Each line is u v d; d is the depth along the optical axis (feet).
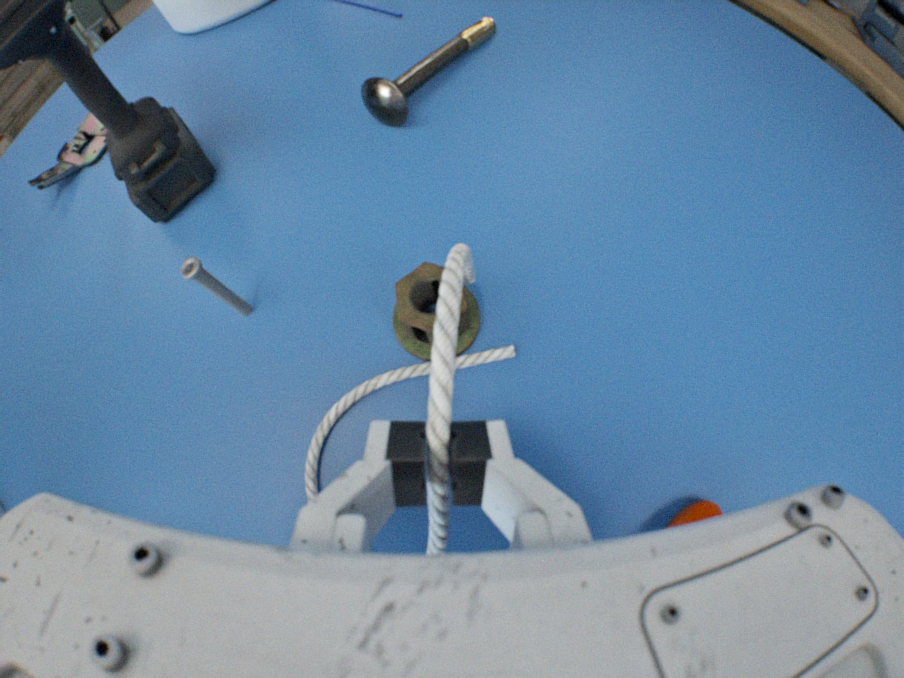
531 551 0.186
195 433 0.637
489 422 0.328
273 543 0.569
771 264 0.673
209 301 0.724
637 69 0.891
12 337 0.759
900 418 0.524
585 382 0.626
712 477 0.555
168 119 0.674
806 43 1.316
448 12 1.029
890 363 0.570
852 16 1.357
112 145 0.611
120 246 0.806
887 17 1.018
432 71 0.819
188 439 0.634
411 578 0.167
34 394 0.688
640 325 0.651
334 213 0.768
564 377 0.632
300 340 0.682
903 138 0.842
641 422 0.598
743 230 0.703
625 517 0.550
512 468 0.276
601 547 0.183
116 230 0.828
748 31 1.021
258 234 0.767
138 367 0.689
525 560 0.179
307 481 0.583
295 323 0.694
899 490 0.469
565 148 0.790
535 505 0.244
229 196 0.814
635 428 0.595
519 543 0.220
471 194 0.760
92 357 0.707
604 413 0.608
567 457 0.590
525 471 0.272
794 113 0.842
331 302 0.702
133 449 0.631
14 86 3.453
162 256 0.776
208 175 0.803
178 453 0.625
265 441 0.627
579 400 0.618
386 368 0.656
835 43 1.112
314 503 0.236
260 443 0.626
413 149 0.811
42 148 1.114
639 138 0.796
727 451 0.566
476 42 0.894
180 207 0.807
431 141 0.816
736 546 0.166
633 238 0.708
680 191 0.741
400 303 0.578
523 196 0.752
